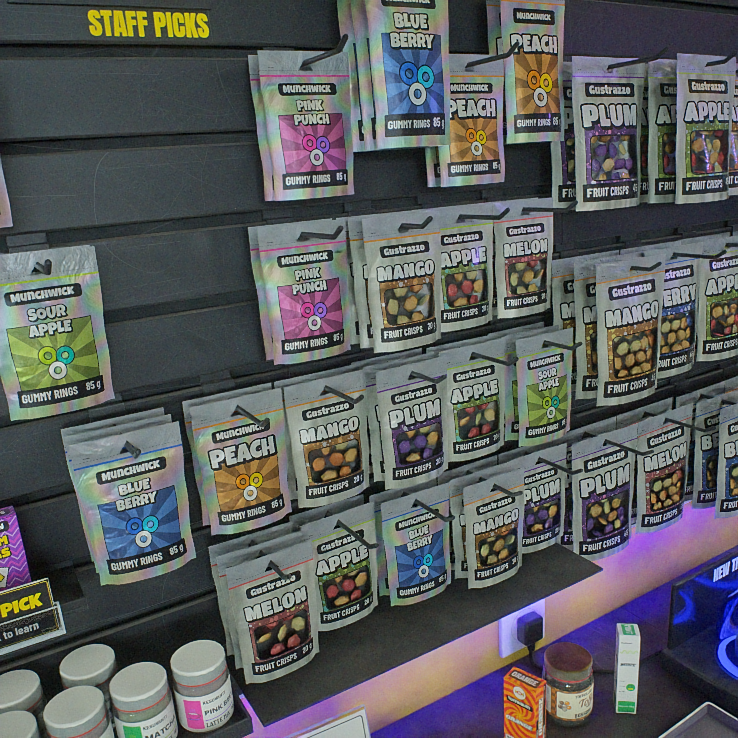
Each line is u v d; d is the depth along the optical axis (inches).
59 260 22.16
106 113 23.83
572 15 33.15
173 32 24.40
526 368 32.15
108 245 24.72
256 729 32.93
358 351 31.52
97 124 23.76
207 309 27.04
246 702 32.35
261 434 26.76
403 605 32.79
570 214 35.53
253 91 25.29
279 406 27.03
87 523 24.04
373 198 29.71
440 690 38.66
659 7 35.98
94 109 23.62
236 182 26.60
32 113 22.70
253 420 24.65
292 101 25.00
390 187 29.99
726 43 39.12
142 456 23.55
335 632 31.17
